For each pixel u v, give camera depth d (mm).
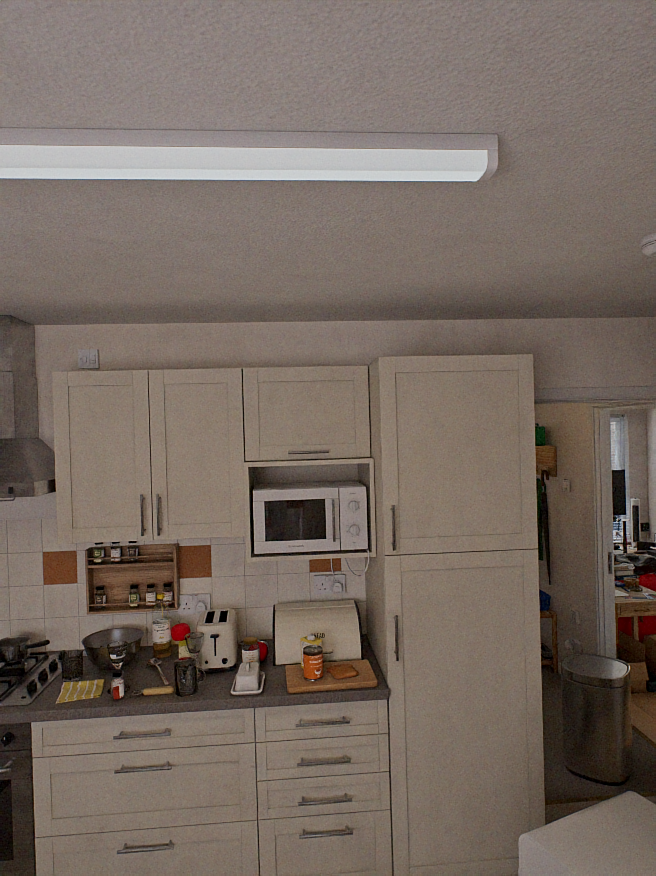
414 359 2194
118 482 2372
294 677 2235
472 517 2223
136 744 2121
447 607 2217
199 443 2397
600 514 3860
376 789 2199
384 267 1895
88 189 1252
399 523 2201
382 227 1531
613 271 2021
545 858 1356
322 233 1563
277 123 1012
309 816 2172
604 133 1078
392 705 2194
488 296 2339
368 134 1047
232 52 823
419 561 2199
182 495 2392
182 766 2142
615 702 2997
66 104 937
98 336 2667
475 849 2230
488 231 1584
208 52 822
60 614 2660
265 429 2418
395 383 2189
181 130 1021
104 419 2366
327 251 1715
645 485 9406
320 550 2349
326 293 2215
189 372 2384
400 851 2199
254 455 2407
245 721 2151
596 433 3855
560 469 4356
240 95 926
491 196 1350
